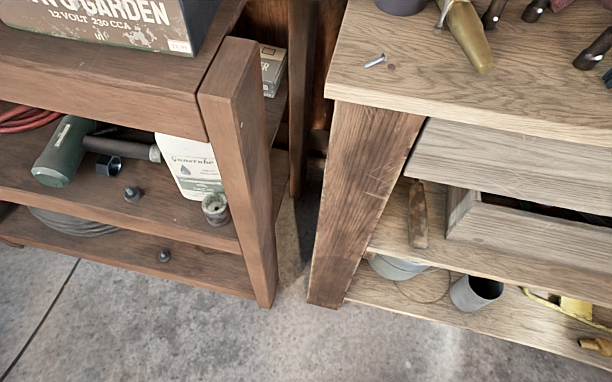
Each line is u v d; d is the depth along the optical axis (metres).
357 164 0.451
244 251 0.687
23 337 0.992
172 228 0.672
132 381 0.941
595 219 0.648
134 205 0.673
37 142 0.740
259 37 0.992
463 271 0.632
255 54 0.388
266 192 0.603
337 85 0.335
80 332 0.997
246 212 0.544
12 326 1.006
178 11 0.331
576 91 0.333
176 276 0.964
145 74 0.363
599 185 0.383
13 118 0.757
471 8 0.352
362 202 0.522
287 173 1.108
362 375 0.957
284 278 1.079
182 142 0.533
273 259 0.863
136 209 0.669
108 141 0.696
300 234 1.149
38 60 0.369
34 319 1.013
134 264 0.960
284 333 1.004
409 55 0.355
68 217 0.917
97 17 0.353
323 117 1.188
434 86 0.335
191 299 1.045
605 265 0.598
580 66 0.344
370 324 1.020
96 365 0.958
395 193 0.696
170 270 0.952
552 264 0.632
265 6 0.912
